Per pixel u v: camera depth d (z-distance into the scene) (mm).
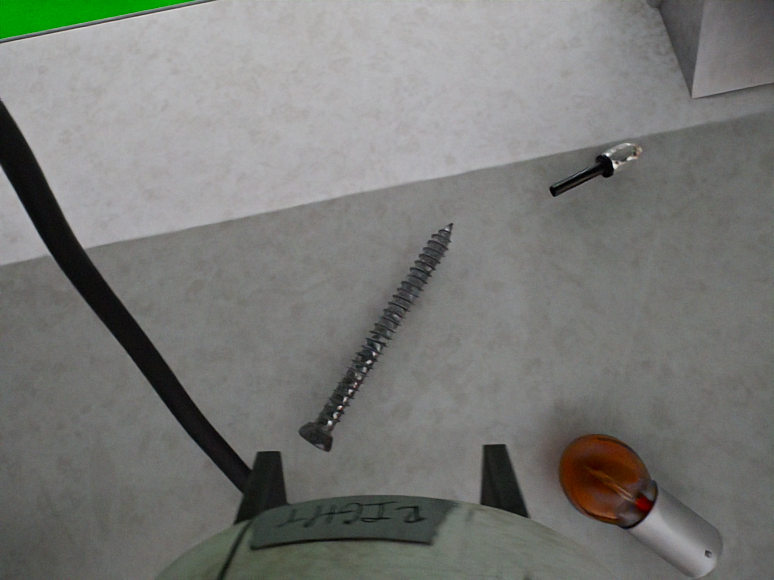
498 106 184
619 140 179
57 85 194
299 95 188
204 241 178
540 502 155
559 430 159
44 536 159
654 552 150
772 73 179
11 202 184
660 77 183
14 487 162
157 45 196
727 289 166
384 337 161
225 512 158
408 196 178
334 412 155
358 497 69
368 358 159
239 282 174
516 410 161
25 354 172
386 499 67
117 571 156
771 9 169
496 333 166
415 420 161
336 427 162
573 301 167
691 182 174
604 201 174
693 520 138
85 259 115
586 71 185
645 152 177
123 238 179
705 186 174
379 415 162
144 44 196
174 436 164
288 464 160
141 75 193
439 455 159
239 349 169
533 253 171
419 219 176
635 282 168
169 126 188
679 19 179
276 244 176
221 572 60
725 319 164
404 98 186
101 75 194
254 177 182
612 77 184
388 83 188
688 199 173
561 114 182
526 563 60
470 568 57
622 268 169
